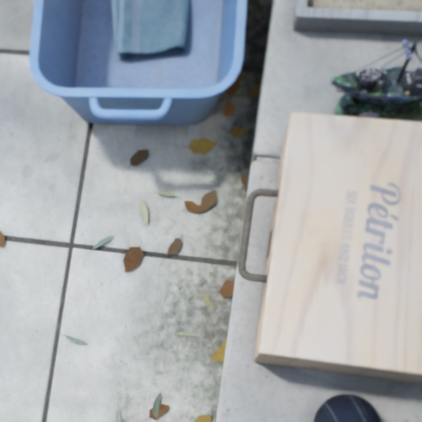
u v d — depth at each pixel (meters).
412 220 0.792
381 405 0.868
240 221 1.475
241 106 1.502
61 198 1.537
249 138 1.487
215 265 1.471
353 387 0.875
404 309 0.783
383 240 0.794
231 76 1.283
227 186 1.487
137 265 1.487
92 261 1.510
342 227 0.803
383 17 0.885
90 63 1.551
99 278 1.503
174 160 1.509
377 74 0.832
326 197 0.809
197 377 1.451
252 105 1.495
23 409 1.496
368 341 0.785
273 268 0.809
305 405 0.881
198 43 1.520
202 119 1.485
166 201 1.502
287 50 0.935
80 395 1.482
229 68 1.330
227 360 0.902
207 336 1.457
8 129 1.572
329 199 0.808
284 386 0.887
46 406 1.492
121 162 1.525
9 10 1.605
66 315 1.505
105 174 1.527
